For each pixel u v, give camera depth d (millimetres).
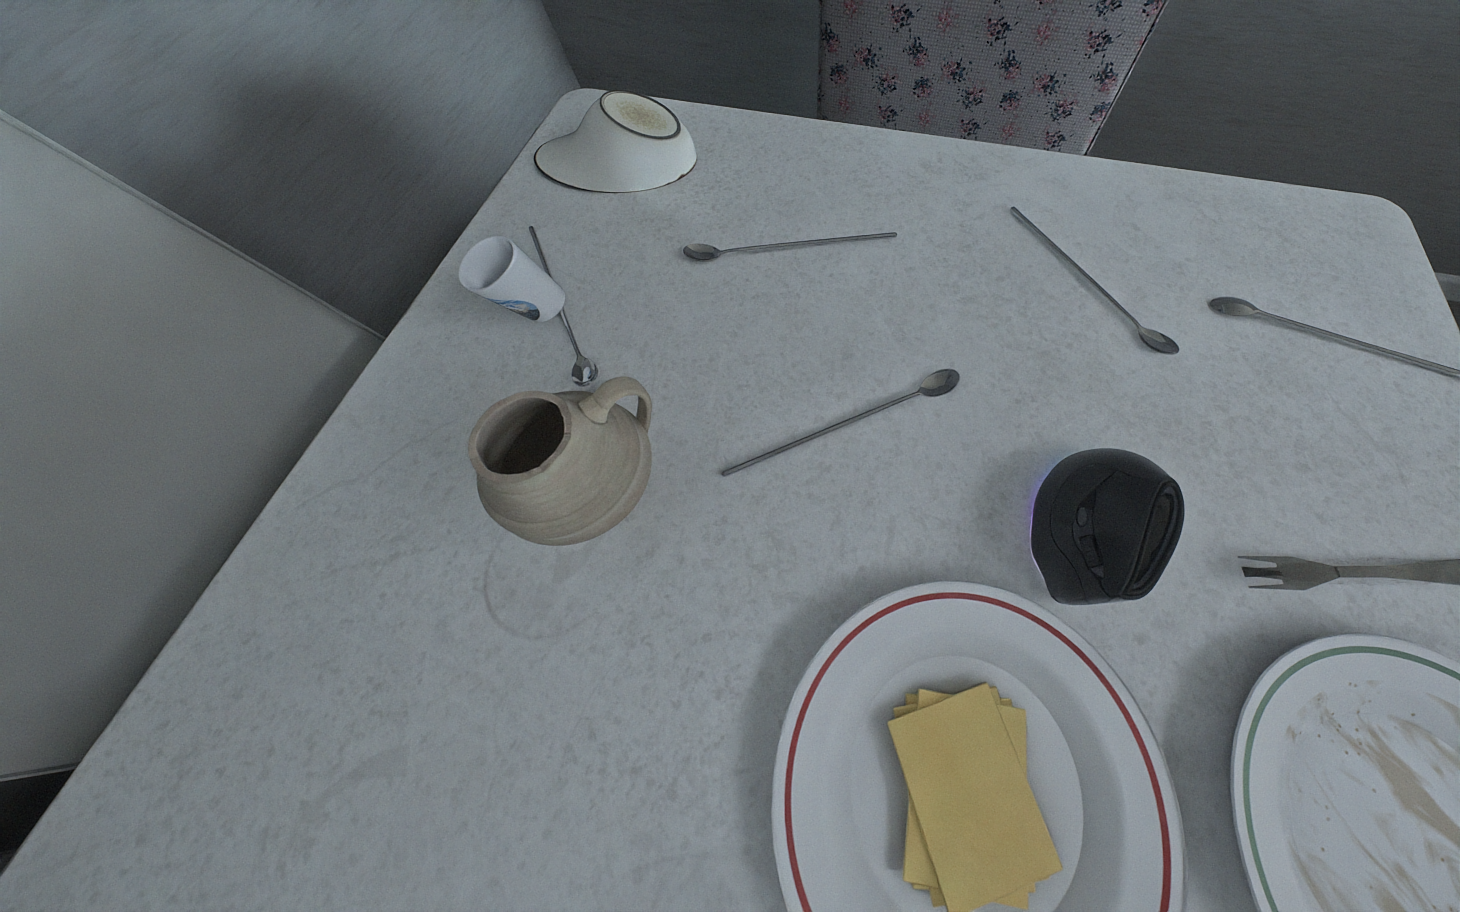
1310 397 368
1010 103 767
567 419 249
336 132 668
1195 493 336
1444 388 371
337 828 256
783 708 280
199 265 460
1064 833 252
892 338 392
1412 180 1094
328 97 651
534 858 251
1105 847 244
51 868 249
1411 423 359
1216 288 414
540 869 249
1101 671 270
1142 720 259
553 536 262
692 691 284
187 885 246
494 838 255
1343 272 421
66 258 389
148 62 496
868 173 476
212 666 289
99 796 262
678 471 342
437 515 329
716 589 308
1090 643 275
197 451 473
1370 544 320
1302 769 263
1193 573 312
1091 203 458
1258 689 266
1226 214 452
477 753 271
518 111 963
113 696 448
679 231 443
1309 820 254
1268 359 383
